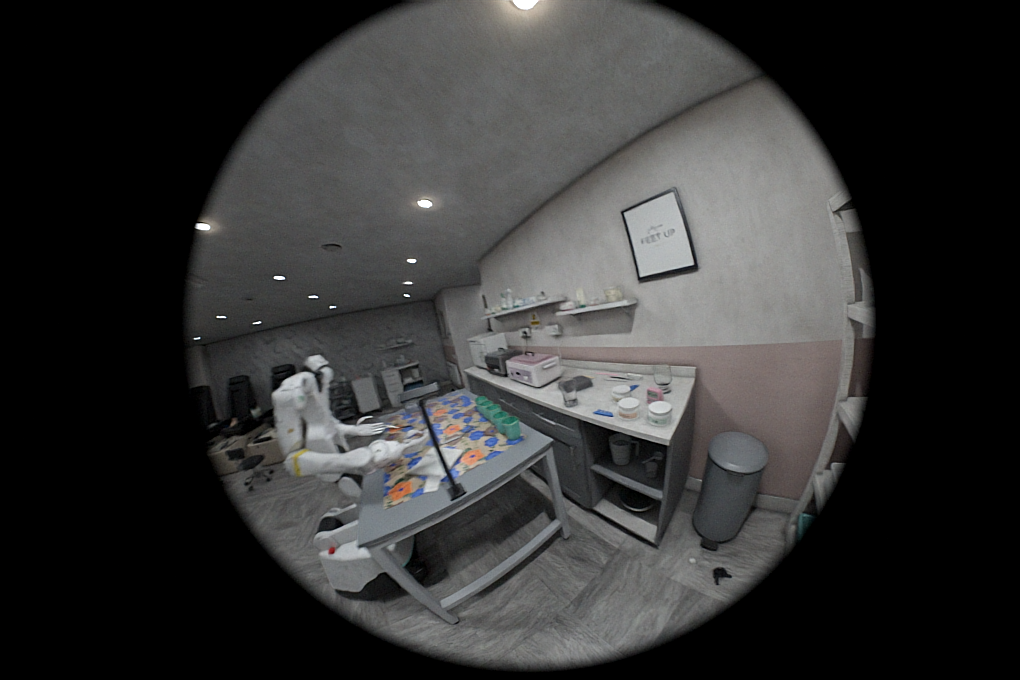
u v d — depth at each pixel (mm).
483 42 292
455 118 579
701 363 835
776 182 391
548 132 754
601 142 843
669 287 916
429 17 172
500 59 363
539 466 1310
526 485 1345
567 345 1623
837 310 297
